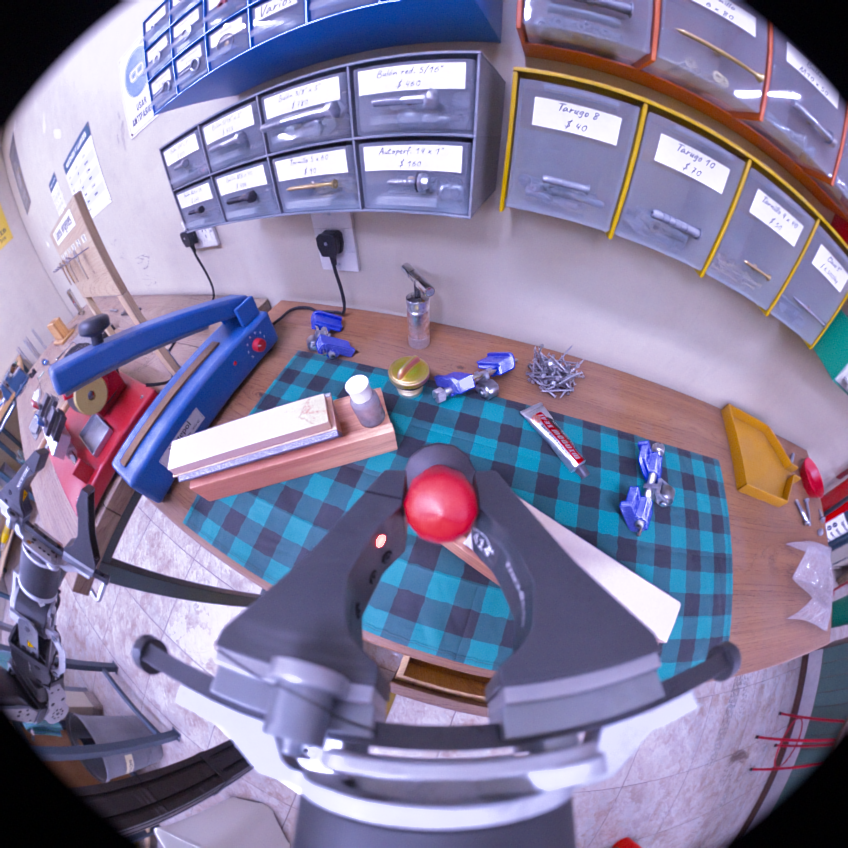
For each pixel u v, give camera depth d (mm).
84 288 274
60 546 121
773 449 331
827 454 290
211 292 588
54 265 702
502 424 367
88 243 174
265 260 472
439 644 224
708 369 352
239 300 362
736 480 304
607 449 345
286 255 453
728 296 255
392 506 96
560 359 407
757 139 77
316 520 293
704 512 284
